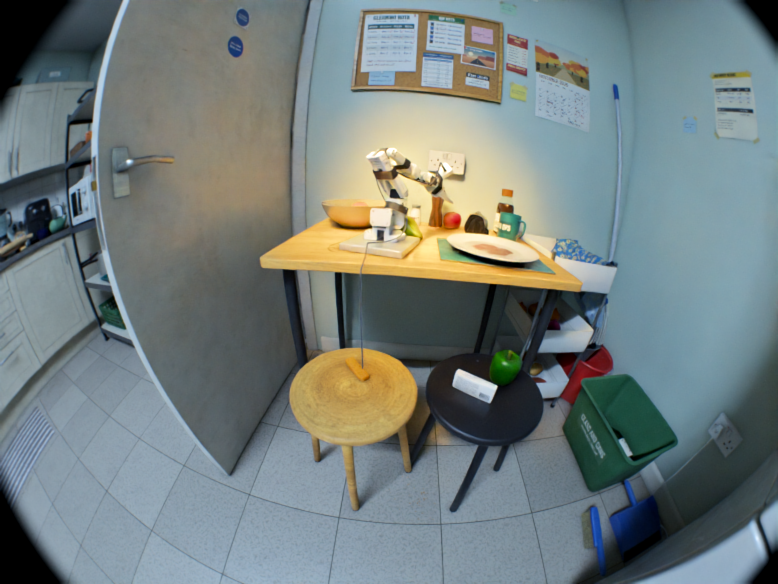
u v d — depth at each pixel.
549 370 1.140
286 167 0.919
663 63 0.397
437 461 0.830
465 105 0.836
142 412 0.706
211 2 0.210
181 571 0.230
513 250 0.688
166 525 0.347
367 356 0.700
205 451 0.552
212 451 0.570
